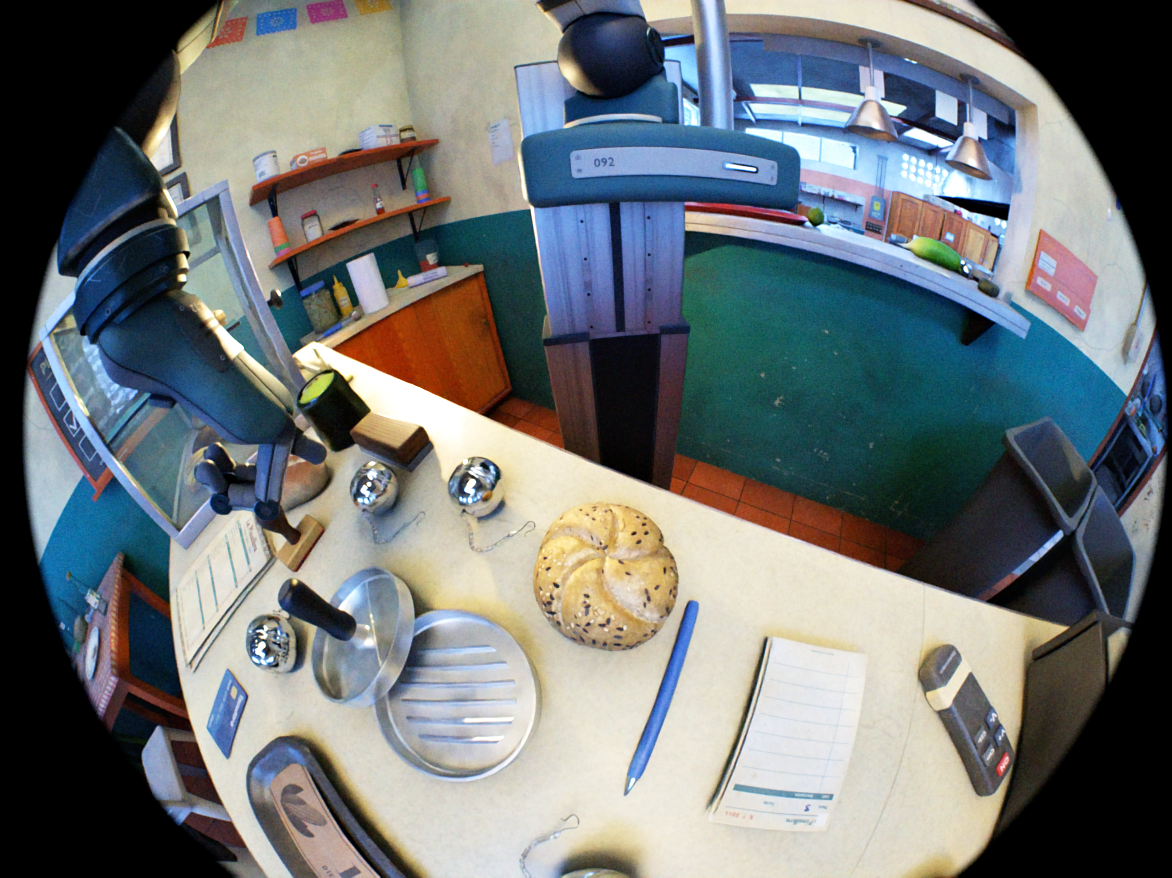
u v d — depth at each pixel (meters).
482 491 0.250
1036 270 0.249
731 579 0.217
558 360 0.581
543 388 1.810
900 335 0.695
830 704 0.125
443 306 1.359
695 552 0.237
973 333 0.491
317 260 0.997
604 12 0.142
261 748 0.086
